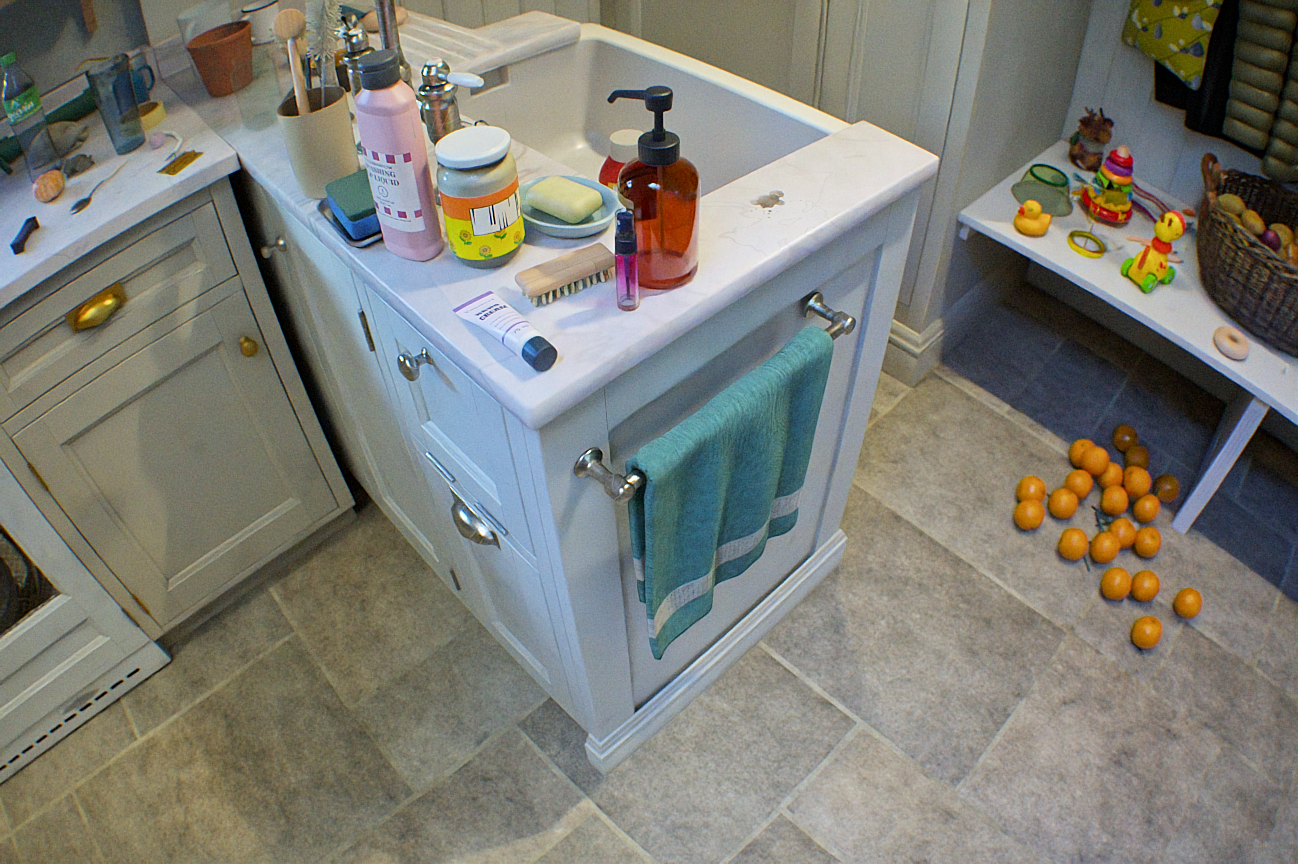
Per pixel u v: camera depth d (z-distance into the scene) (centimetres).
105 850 105.8
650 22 196.0
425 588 154.8
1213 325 140.2
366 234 79.1
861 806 123.3
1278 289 129.1
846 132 96.7
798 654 145.3
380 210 73.7
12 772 110.7
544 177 83.3
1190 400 192.9
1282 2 114.5
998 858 114.0
